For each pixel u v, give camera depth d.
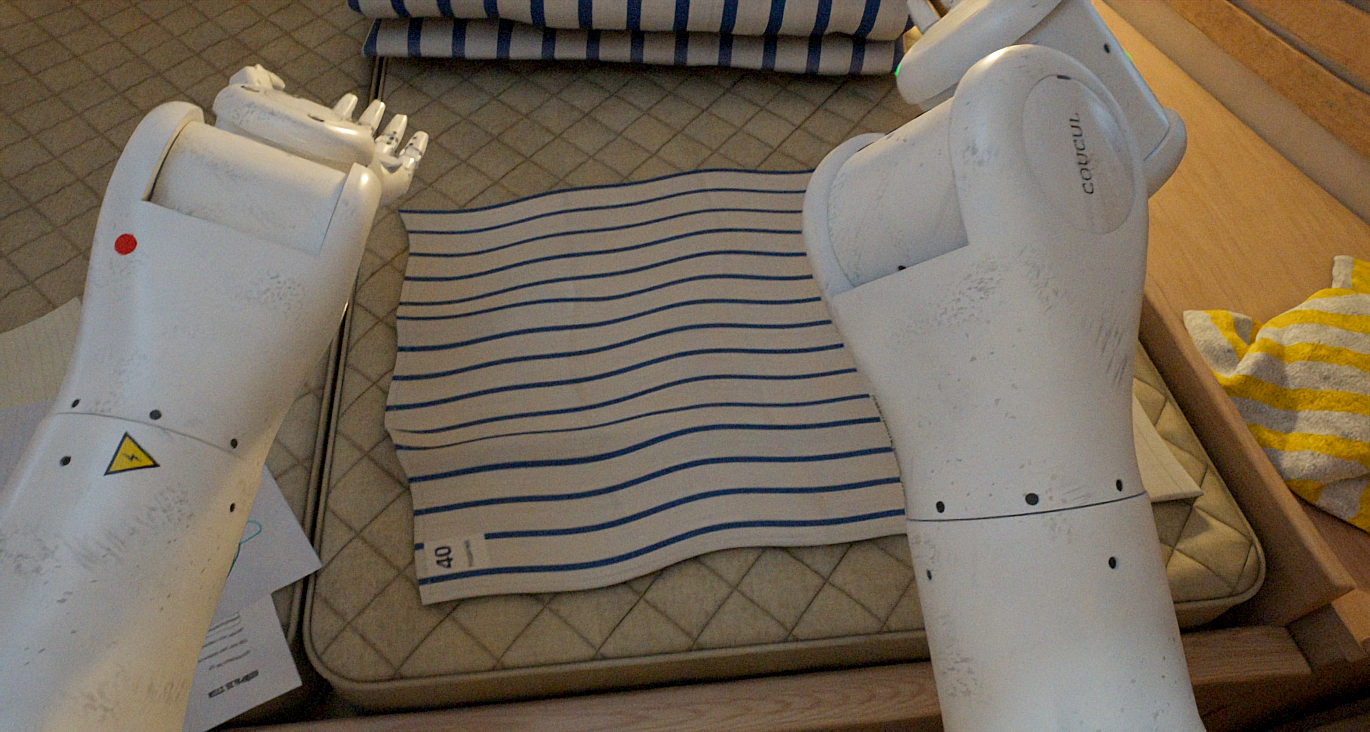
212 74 1.003
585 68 1.033
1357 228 0.938
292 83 0.998
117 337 0.322
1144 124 0.327
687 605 0.650
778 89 1.024
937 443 0.292
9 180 0.887
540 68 1.030
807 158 0.954
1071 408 0.272
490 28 0.979
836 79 1.041
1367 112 0.913
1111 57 0.324
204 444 0.319
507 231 0.862
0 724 0.260
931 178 0.288
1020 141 0.267
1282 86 0.982
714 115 0.992
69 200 0.871
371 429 0.728
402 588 0.648
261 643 0.623
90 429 0.304
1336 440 0.736
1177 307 0.859
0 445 0.702
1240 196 0.961
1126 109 0.325
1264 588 0.722
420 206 0.883
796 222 0.886
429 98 0.990
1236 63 1.034
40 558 0.282
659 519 0.683
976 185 0.267
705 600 0.653
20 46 1.014
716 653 0.642
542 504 0.687
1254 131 1.035
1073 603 0.265
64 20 1.046
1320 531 0.719
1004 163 0.264
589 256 0.847
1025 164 0.266
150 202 0.347
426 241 0.848
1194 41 1.078
